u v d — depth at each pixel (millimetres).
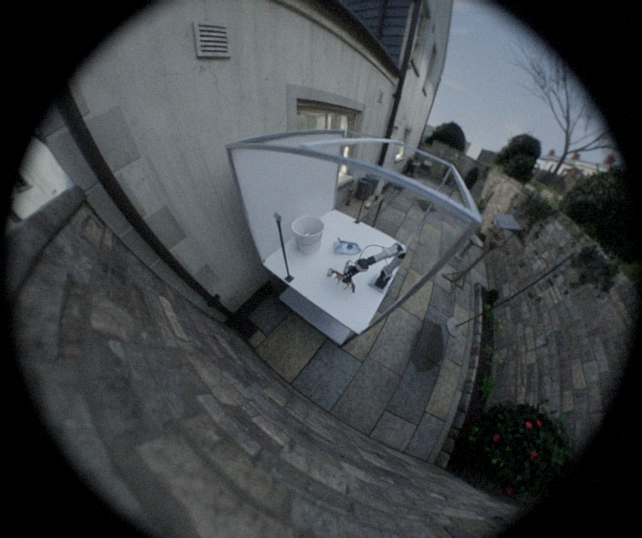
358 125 1495
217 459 151
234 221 1037
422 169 7146
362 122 1478
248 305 1766
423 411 1230
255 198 878
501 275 2130
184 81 249
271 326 1826
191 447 136
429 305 2128
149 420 114
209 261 1016
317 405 1313
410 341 1791
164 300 571
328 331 1630
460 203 5249
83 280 132
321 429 720
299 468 268
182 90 274
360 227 1677
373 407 1310
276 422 491
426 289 2308
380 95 1307
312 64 573
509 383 938
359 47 584
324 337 1799
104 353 114
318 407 1278
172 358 336
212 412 278
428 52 1150
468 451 614
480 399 1134
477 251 3173
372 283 1223
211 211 832
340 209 2082
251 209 903
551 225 1008
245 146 466
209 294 1064
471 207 251
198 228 811
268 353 1623
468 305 2146
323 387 1444
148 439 83
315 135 914
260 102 598
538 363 689
